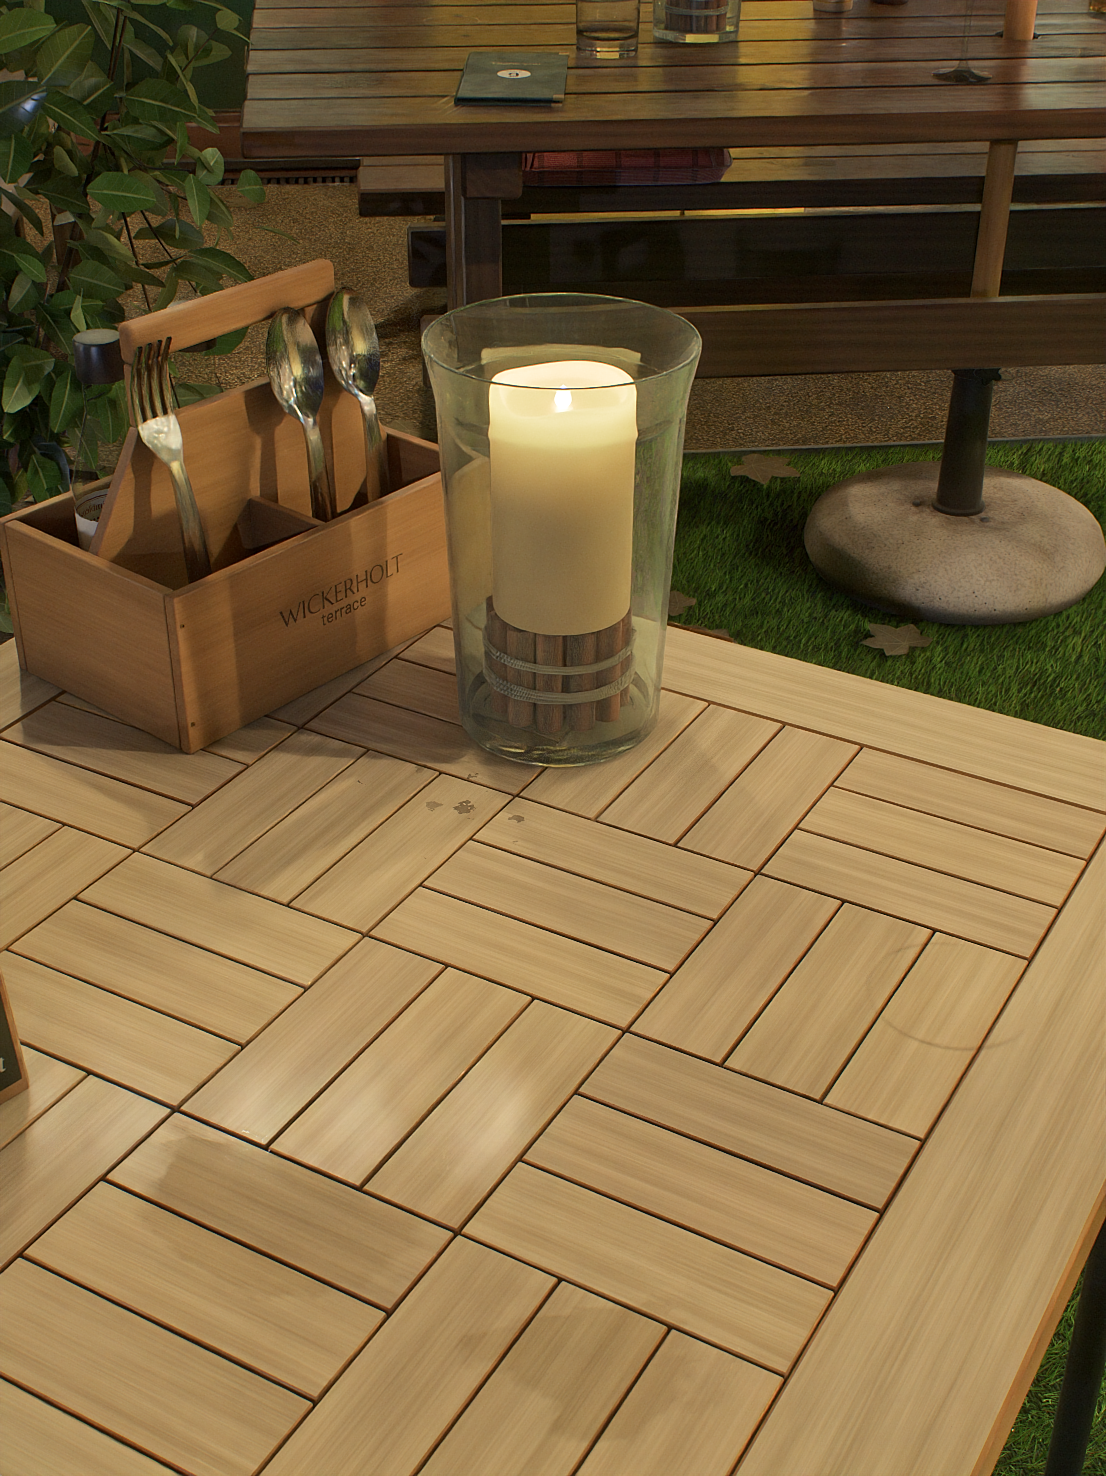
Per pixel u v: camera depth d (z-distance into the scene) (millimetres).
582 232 2799
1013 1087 822
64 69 1713
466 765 1040
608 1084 822
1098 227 2881
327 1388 688
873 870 958
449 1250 742
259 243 4270
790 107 2207
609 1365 695
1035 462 3257
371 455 1141
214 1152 786
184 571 1095
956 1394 685
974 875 955
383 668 1130
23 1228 751
